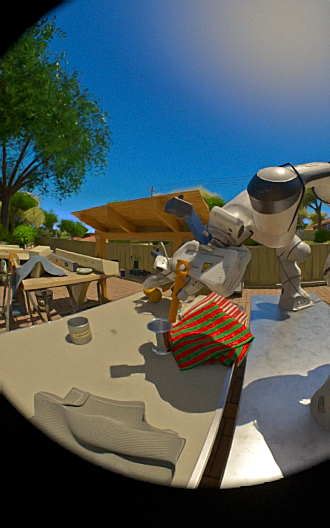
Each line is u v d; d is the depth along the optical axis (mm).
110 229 1818
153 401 136
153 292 621
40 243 7478
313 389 163
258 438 80
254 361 328
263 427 103
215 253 262
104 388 133
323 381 174
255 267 2982
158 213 1067
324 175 226
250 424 117
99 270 694
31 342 141
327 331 383
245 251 237
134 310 519
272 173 218
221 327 360
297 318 549
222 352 273
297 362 280
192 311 431
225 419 348
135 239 1651
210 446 57
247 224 308
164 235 1399
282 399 166
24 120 1362
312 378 199
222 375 218
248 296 2359
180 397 155
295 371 246
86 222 1487
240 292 2346
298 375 228
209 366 249
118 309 501
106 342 280
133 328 385
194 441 65
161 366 238
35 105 1279
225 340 320
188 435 75
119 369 198
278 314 627
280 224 245
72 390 93
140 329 387
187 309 465
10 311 599
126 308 524
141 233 1489
